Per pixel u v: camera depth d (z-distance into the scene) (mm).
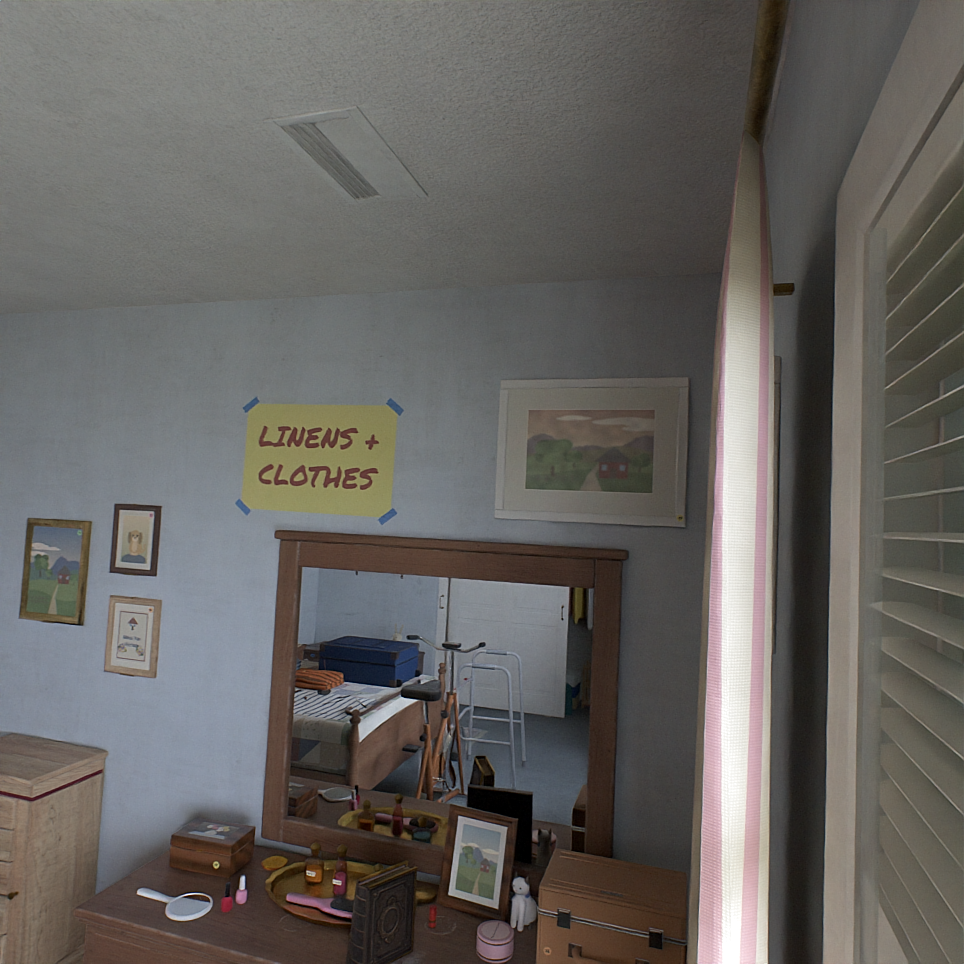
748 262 536
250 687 2287
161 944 1709
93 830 2378
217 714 2317
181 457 2433
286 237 1827
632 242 1755
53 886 2233
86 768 2339
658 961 1517
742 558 523
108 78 1174
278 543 2293
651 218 1612
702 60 1059
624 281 2012
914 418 390
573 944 1569
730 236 527
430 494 2145
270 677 2267
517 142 1314
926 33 321
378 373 2227
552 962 1584
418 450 2167
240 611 2318
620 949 1543
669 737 1888
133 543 2458
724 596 508
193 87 1188
